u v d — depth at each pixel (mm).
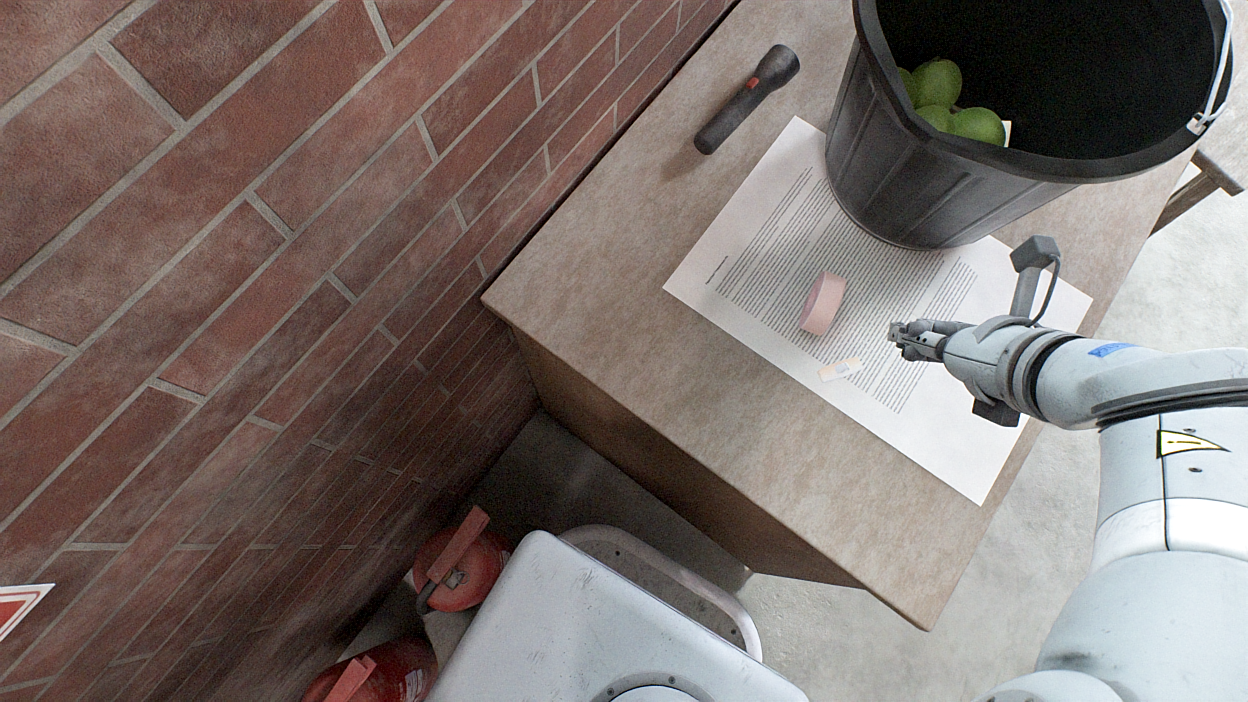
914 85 794
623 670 585
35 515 418
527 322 776
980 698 221
